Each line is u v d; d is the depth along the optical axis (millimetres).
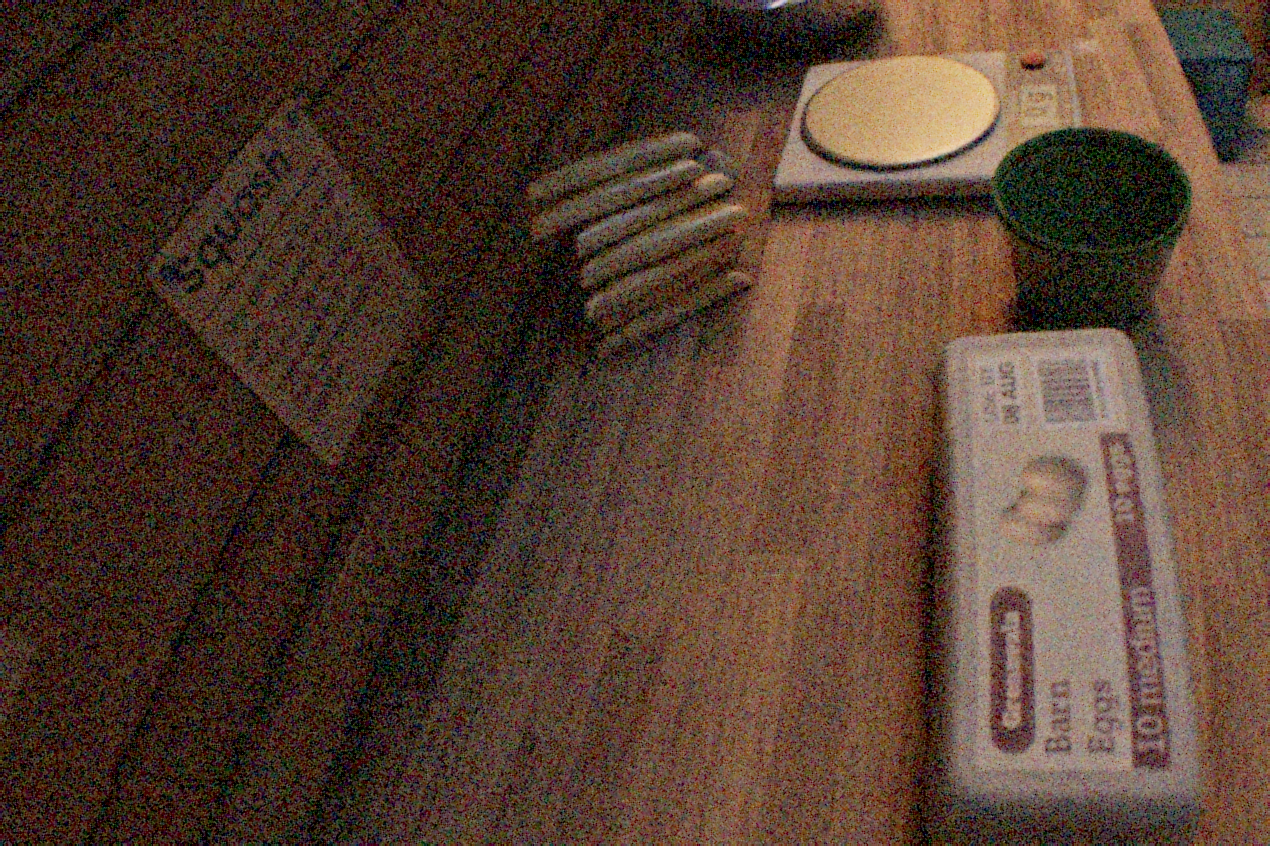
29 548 300
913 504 422
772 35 710
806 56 744
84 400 330
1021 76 576
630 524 480
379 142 504
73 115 309
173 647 372
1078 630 281
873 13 758
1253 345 397
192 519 383
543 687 433
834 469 454
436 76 553
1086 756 253
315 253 455
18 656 258
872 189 564
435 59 551
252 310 414
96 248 328
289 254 436
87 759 319
